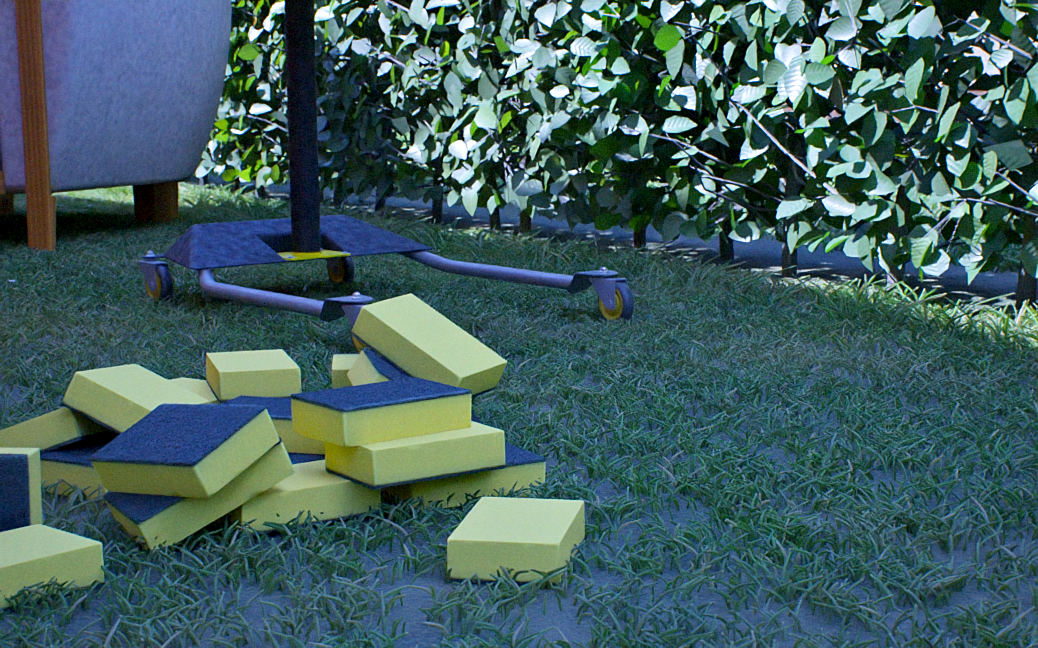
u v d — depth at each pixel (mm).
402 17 4595
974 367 2398
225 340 2641
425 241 4241
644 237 4075
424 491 1658
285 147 5318
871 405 2099
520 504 1543
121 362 2465
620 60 3621
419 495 1656
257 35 5372
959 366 2382
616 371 2352
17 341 2689
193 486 1493
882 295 3107
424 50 4391
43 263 3816
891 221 3068
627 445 1918
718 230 3515
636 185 3731
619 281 2870
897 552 1477
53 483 1724
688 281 3365
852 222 3317
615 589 1386
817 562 1415
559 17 3785
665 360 2425
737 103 3372
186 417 1577
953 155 2824
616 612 1343
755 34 3430
